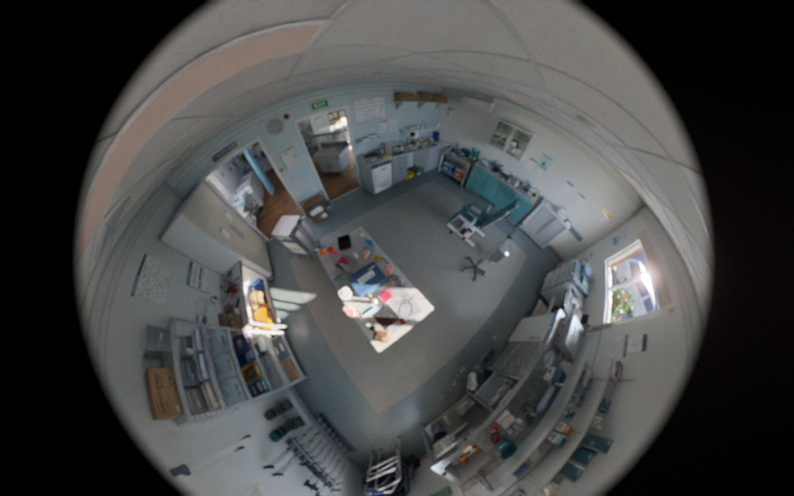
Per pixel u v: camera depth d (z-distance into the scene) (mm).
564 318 1113
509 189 2590
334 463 728
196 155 731
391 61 467
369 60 420
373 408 1463
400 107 2397
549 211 2102
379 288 1577
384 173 3142
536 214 2424
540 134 1520
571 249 2153
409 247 2760
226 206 1621
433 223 3049
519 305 2125
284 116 1365
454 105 2493
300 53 162
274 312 1930
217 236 1220
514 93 626
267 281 2219
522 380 923
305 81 611
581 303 1191
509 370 1230
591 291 1146
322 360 1804
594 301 990
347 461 865
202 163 889
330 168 3977
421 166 3994
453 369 1728
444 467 516
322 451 824
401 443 1141
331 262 1735
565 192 1760
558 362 892
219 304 1212
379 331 1282
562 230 2001
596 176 983
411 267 2560
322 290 2364
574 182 1472
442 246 2763
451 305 2217
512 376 1104
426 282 2421
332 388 1593
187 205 715
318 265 2600
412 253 2696
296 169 2279
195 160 761
